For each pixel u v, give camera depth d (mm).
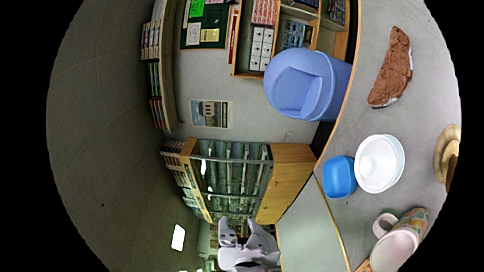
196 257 2184
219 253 78
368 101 194
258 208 2242
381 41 139
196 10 1017
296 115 760
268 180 1756
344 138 283
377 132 179
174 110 1540
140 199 1002
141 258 446
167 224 1461
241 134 1853
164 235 1239
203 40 1211
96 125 505
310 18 1046
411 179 75
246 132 1841
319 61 564
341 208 232
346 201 224
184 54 1277
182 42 1191
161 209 1425
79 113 294
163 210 1479
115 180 668
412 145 90
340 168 274
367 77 204
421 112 74
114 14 339
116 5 289
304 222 380
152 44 910
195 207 2381
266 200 2071
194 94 1529
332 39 1240
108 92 629
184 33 1140
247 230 3094
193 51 1274
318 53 608
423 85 63
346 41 1044
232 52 1181
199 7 1003
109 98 654
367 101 210
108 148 649
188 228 2316
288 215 533
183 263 1361
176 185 2145
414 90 86
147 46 907
